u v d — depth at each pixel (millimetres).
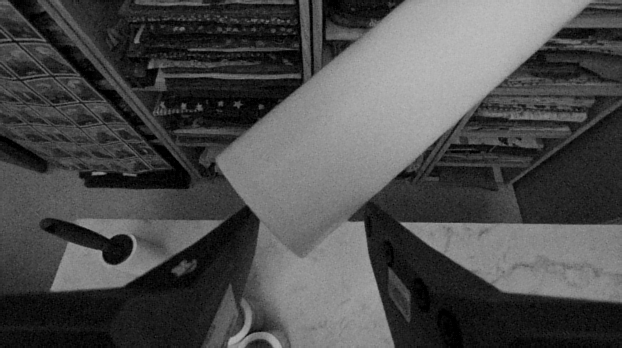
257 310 403
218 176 1371
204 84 805
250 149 96
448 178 1276
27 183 1412
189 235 511
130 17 666
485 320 53
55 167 1445
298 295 464
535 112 884
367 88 95
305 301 460
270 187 90
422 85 96
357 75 97
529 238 491
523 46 107
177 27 672
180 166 1311
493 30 99
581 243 485
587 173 953
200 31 674
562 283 460
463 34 98
